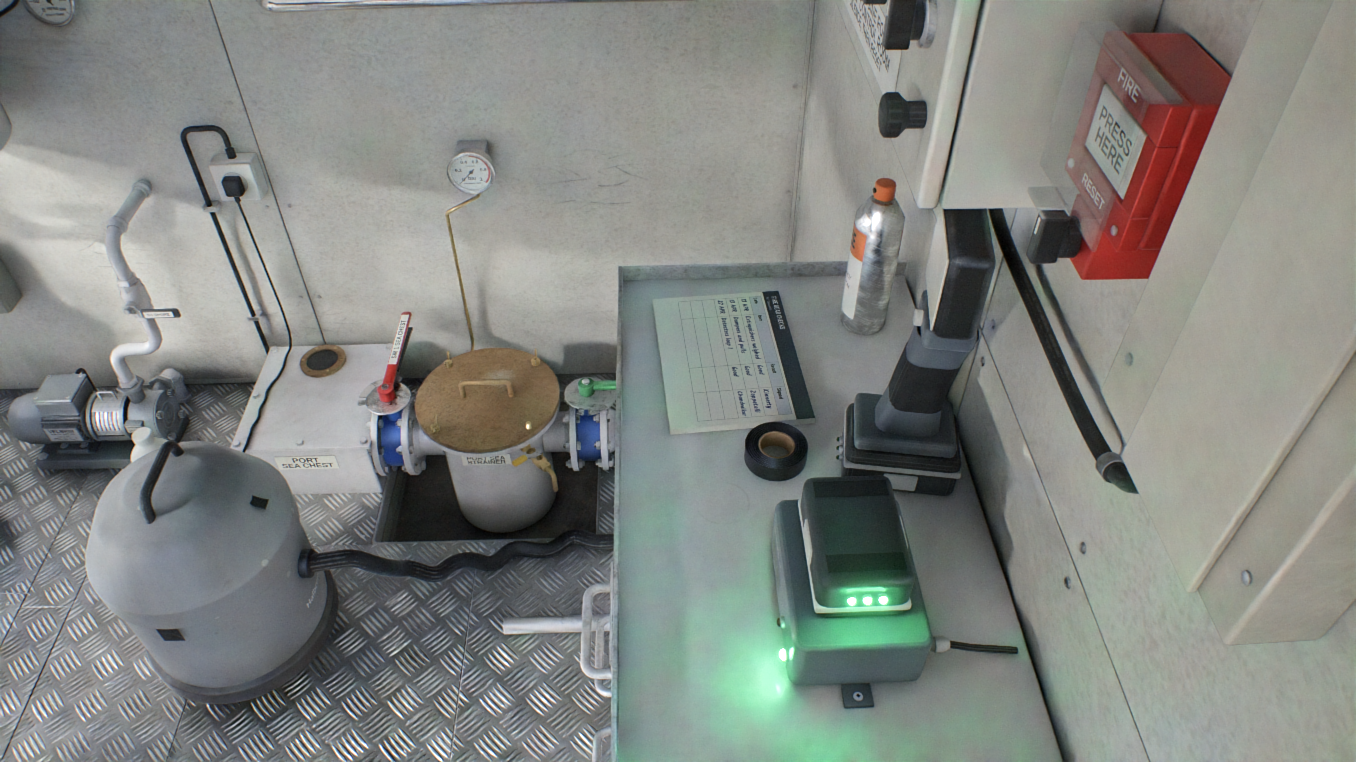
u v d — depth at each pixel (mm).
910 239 1155
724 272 1164
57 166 1913
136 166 1922
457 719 1723
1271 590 402
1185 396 454
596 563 1973
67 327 2217
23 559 1974
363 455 2024
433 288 2179
